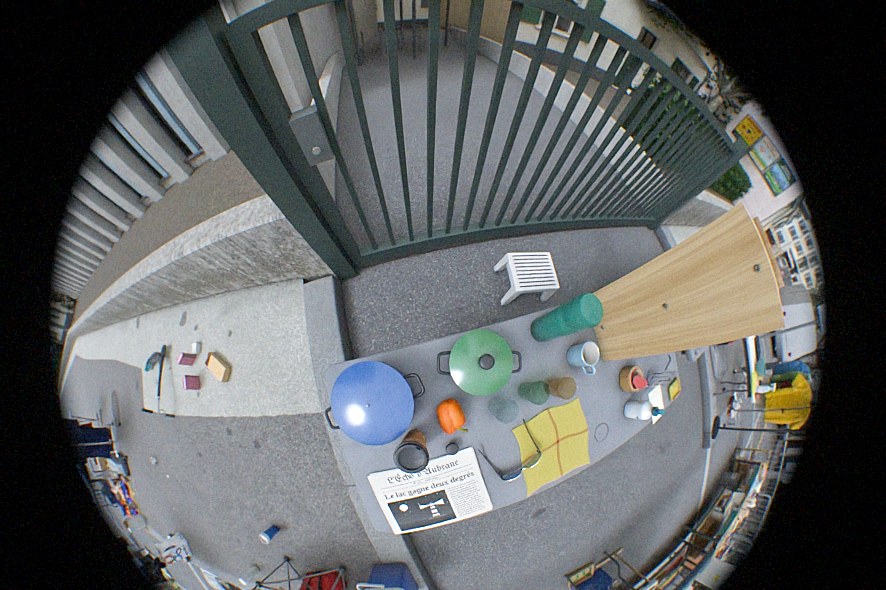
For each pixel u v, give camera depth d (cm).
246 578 55.3
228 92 19.9
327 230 96.3
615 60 26.1
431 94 47.6
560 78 40.4
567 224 149.6
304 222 82.8
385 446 58.6
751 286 13.1
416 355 64.9
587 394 63.5
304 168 59.8
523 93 49.3
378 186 83.7
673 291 34.1
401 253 141.9
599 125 60.2
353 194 83.5
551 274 127.4
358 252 127.3
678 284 32.2
